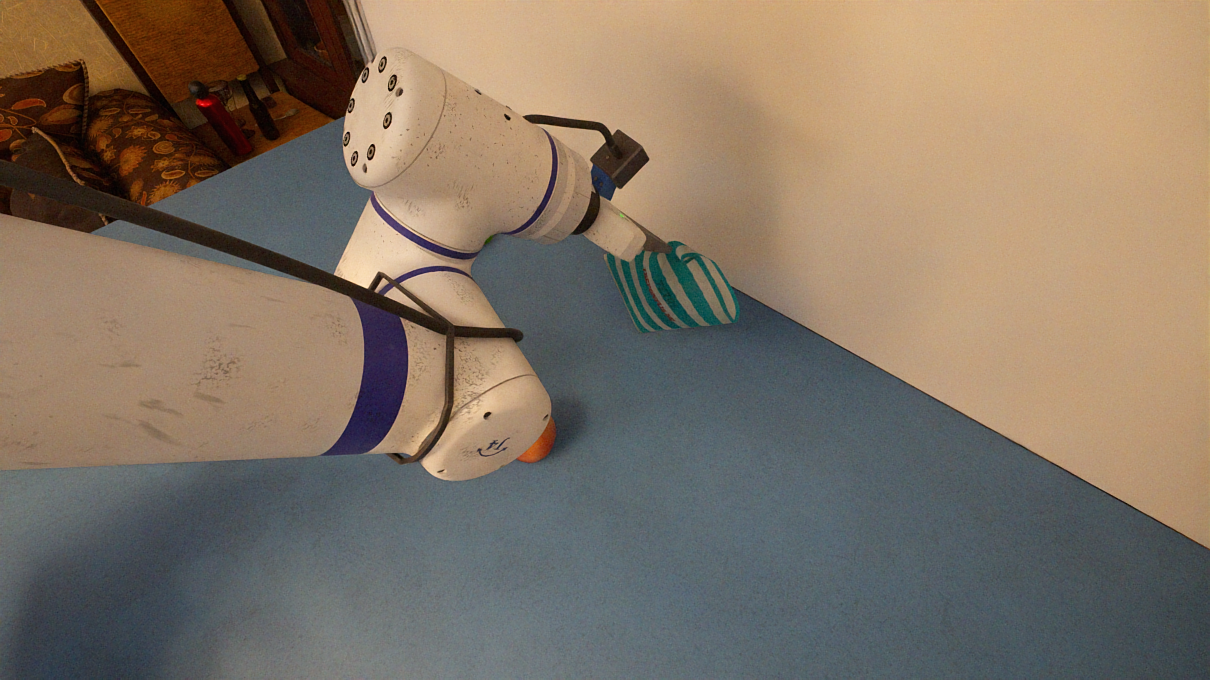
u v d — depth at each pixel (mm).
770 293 848
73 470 710
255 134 1867
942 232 601
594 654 561
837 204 670
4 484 700
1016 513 645
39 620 594
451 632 577
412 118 313
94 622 591
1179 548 615
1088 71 438
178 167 1387
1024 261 561
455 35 1001
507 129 370
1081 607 579
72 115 1493
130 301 186
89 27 1690
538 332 846
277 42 2121
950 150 544
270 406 224
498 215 401
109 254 192
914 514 647
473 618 585
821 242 722
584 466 697
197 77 1857
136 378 185
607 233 492
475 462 343
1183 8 383
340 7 2103
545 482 684
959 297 635
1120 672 540
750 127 688
